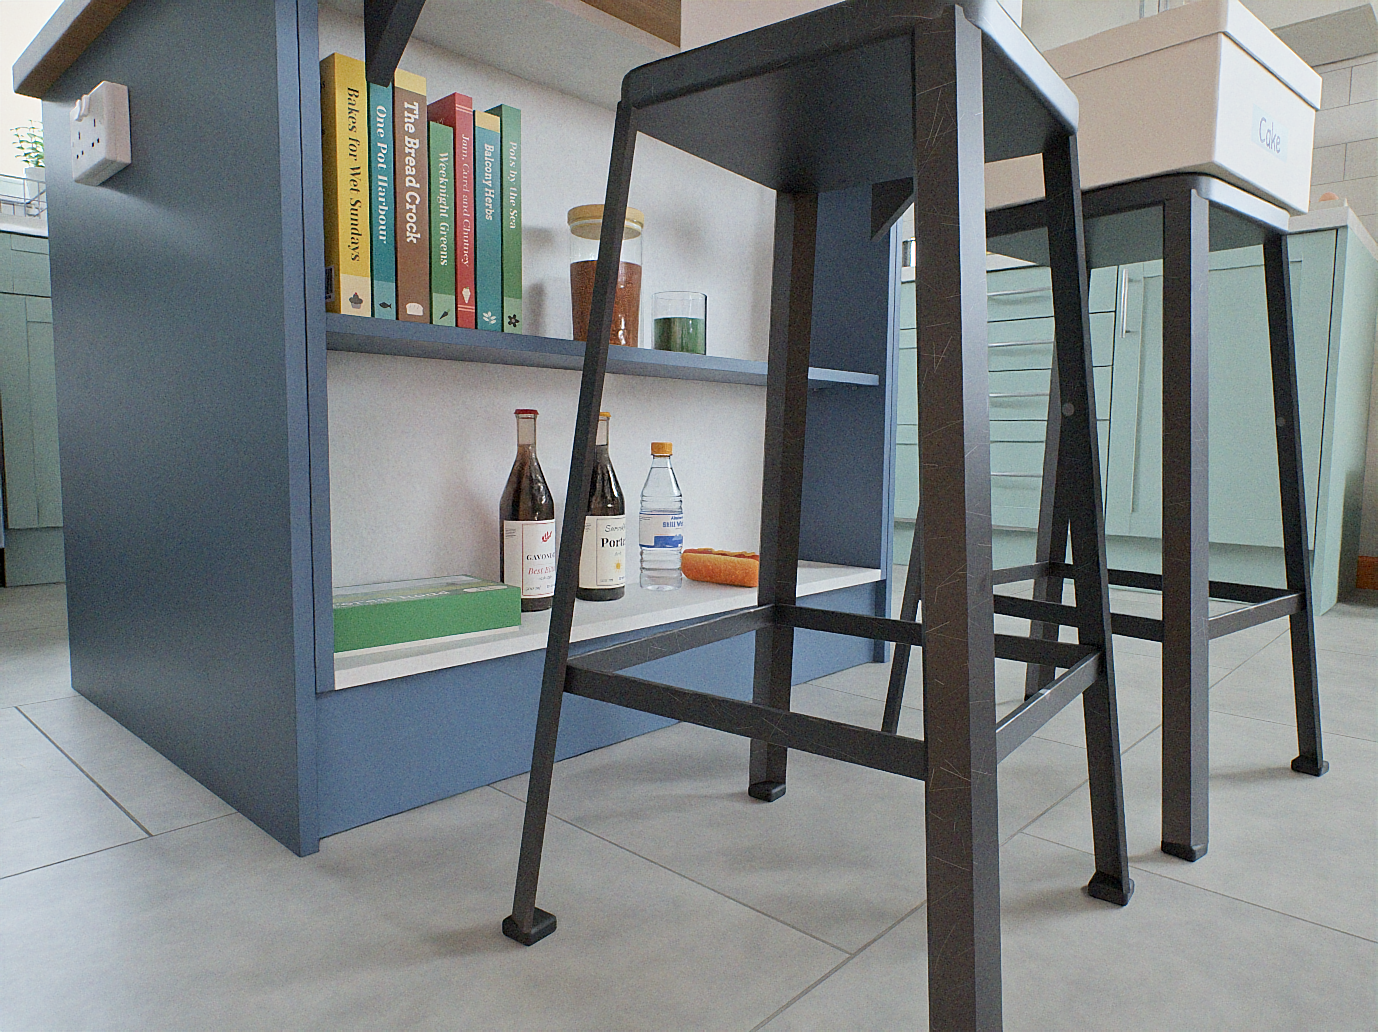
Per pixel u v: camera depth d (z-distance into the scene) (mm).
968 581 491
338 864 811
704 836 876
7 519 2202
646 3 997
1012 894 770
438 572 1120
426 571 1107
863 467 1552
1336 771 1069
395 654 903
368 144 851
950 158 501
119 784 992
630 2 995
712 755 1102
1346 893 777
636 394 1347
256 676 867
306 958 665
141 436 1065
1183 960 674
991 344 2491
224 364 877
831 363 1585
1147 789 1008
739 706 580
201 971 647
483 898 754
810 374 1376
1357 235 2068
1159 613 2063
